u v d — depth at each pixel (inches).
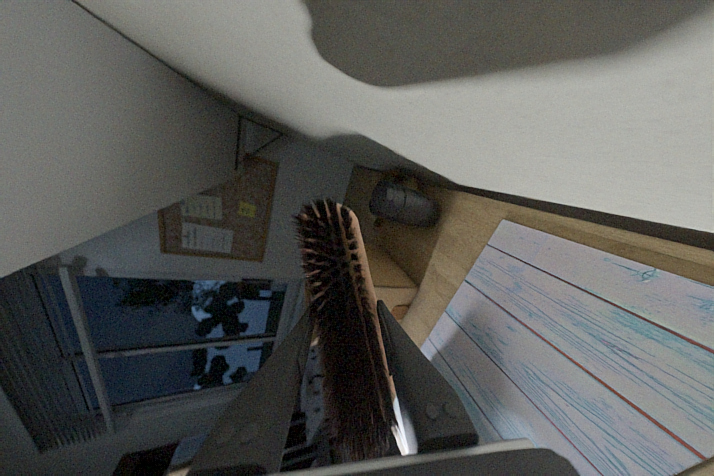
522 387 9.42
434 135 6.54
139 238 33.11
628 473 6.51
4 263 5.77
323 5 2.86
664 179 4.09
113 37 7.75
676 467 5.82
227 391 61.87
